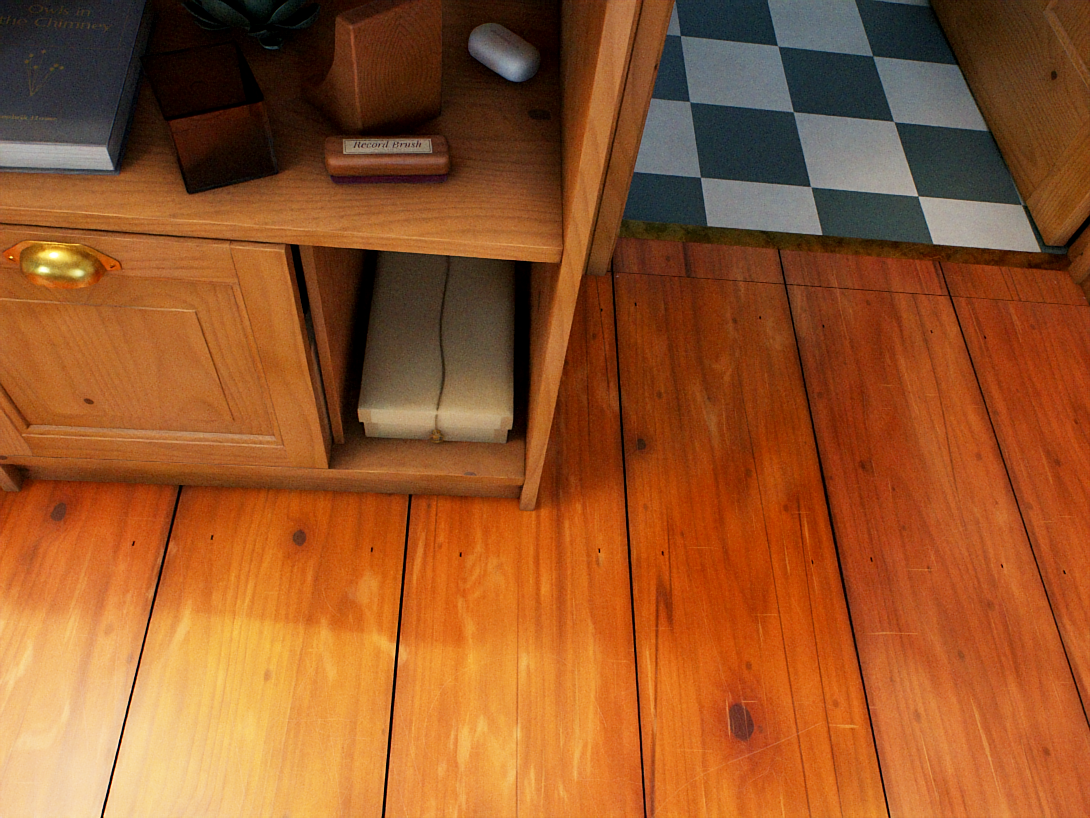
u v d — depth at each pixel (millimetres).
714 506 1204
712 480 1225
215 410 954
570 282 789
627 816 980
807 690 1083
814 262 1477
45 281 740
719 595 1135
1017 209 1617
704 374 1321
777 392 1321
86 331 837
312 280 835
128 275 773
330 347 933
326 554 1095
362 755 978
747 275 1441
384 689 1018
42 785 921
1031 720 1101
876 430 1308
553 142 835
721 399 1301
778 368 1346
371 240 750
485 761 991
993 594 1188
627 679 1061
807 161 1611
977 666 1130
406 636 1054
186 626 1027
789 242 1489
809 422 1300
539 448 1028
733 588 1143
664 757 1019
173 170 753
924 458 1293
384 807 970
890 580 1179
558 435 1231
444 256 1173
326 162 749
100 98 742
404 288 1135
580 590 1114
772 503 1218
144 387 915
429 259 1167
